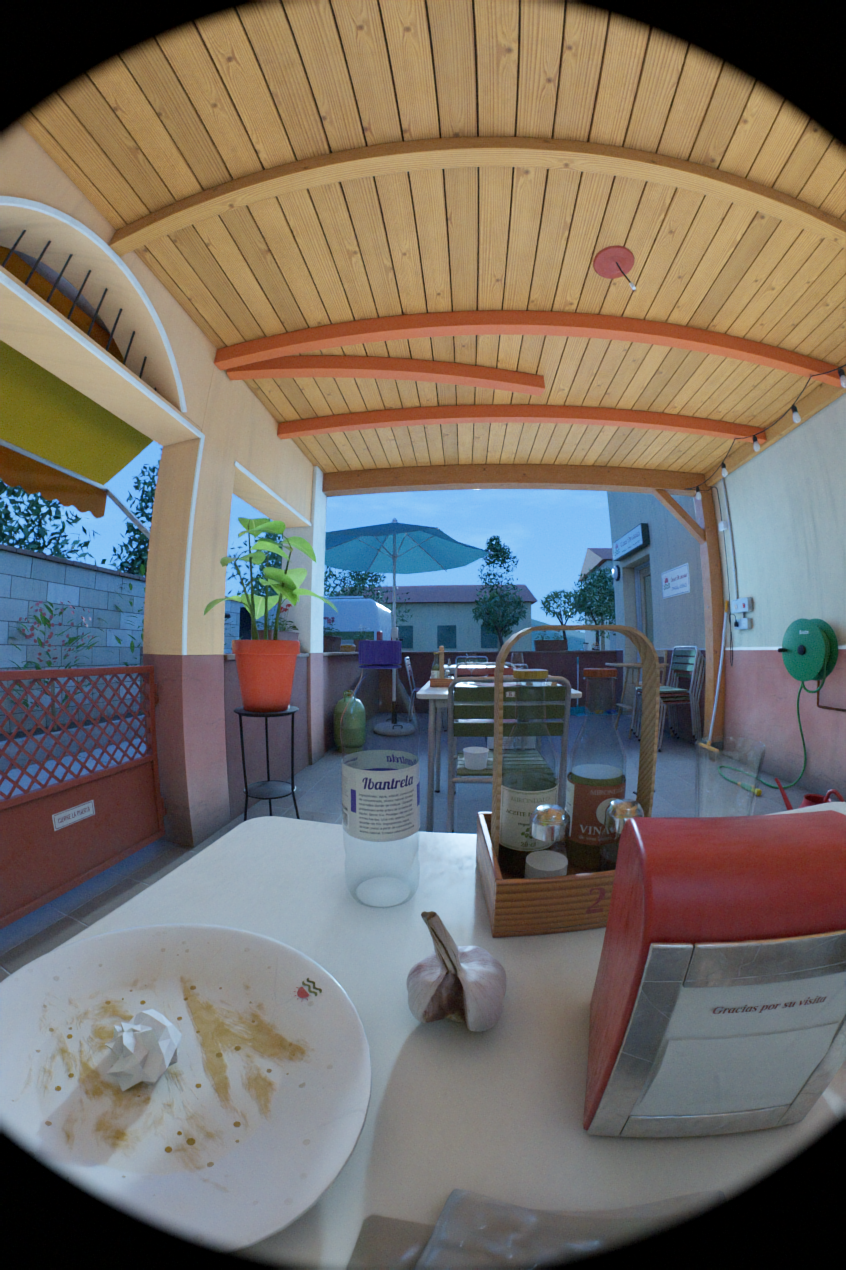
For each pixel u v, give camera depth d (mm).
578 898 236
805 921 75
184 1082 100
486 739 3493
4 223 497
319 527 3336
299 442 2808
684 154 605
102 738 3071
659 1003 85
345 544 4732
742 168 565
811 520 1836
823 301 949
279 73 455
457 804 2314
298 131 666
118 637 3830
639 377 1887
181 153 651
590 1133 83
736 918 85
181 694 1622
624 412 2230
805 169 441
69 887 988
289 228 1055
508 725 1474
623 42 293
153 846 1535
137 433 1874
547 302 1443
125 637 3940
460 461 3188
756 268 953
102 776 1249
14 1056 71
